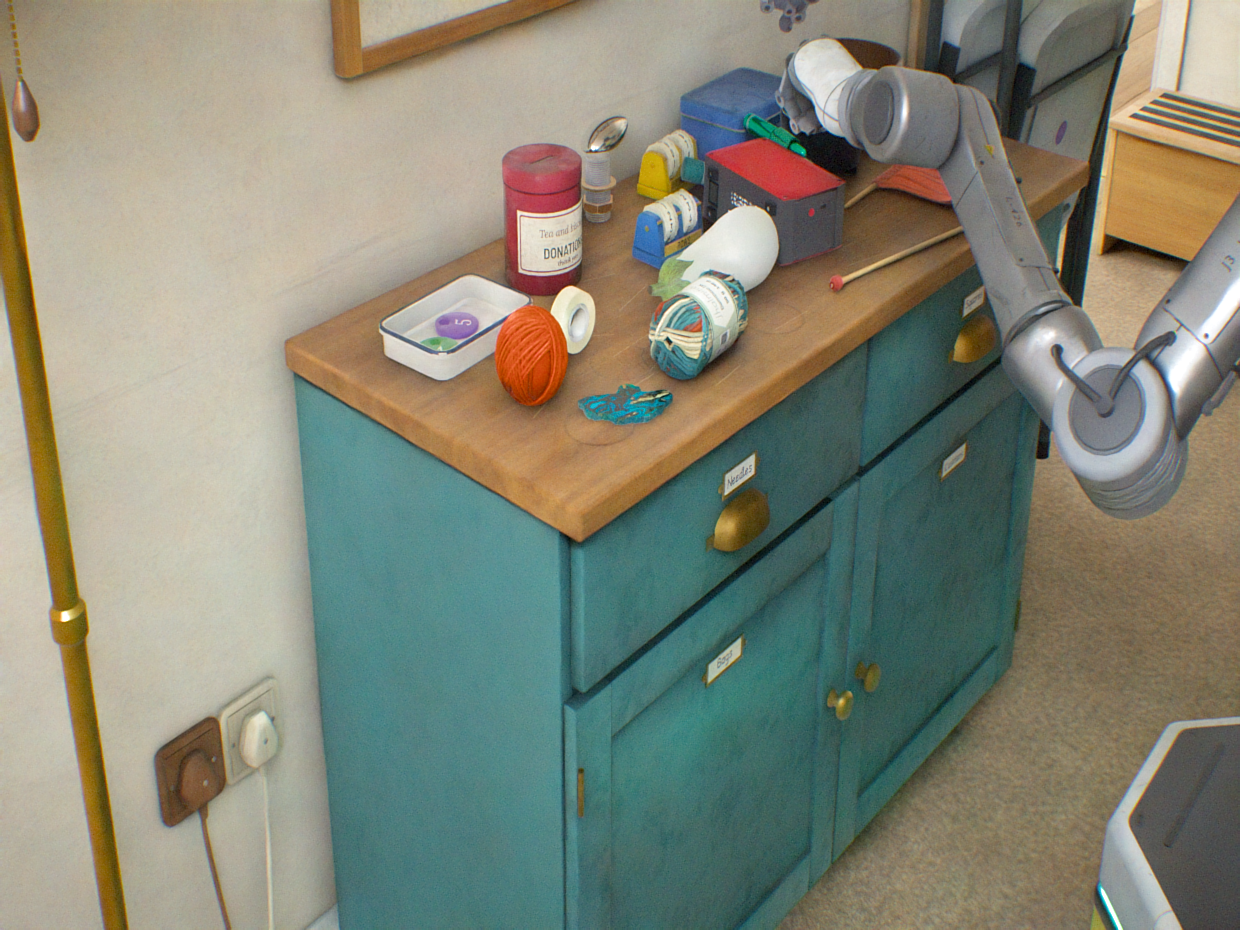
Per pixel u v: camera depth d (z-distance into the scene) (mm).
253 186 1577
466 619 1557
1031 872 2198
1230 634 2659
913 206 1950
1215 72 4056
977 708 2493
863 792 2074
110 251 1464
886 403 1829
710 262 1676
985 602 2266
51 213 1405
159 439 1564
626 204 1949
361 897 1887
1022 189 2000
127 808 1654
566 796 1525
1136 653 2614
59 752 1564
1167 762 1957
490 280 1684
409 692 1674
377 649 1696
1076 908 2143
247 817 1800
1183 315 1289
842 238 1865
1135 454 1261
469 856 1681
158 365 1540
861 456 1821
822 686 1888
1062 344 1342
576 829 1529
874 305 1713
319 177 1642
